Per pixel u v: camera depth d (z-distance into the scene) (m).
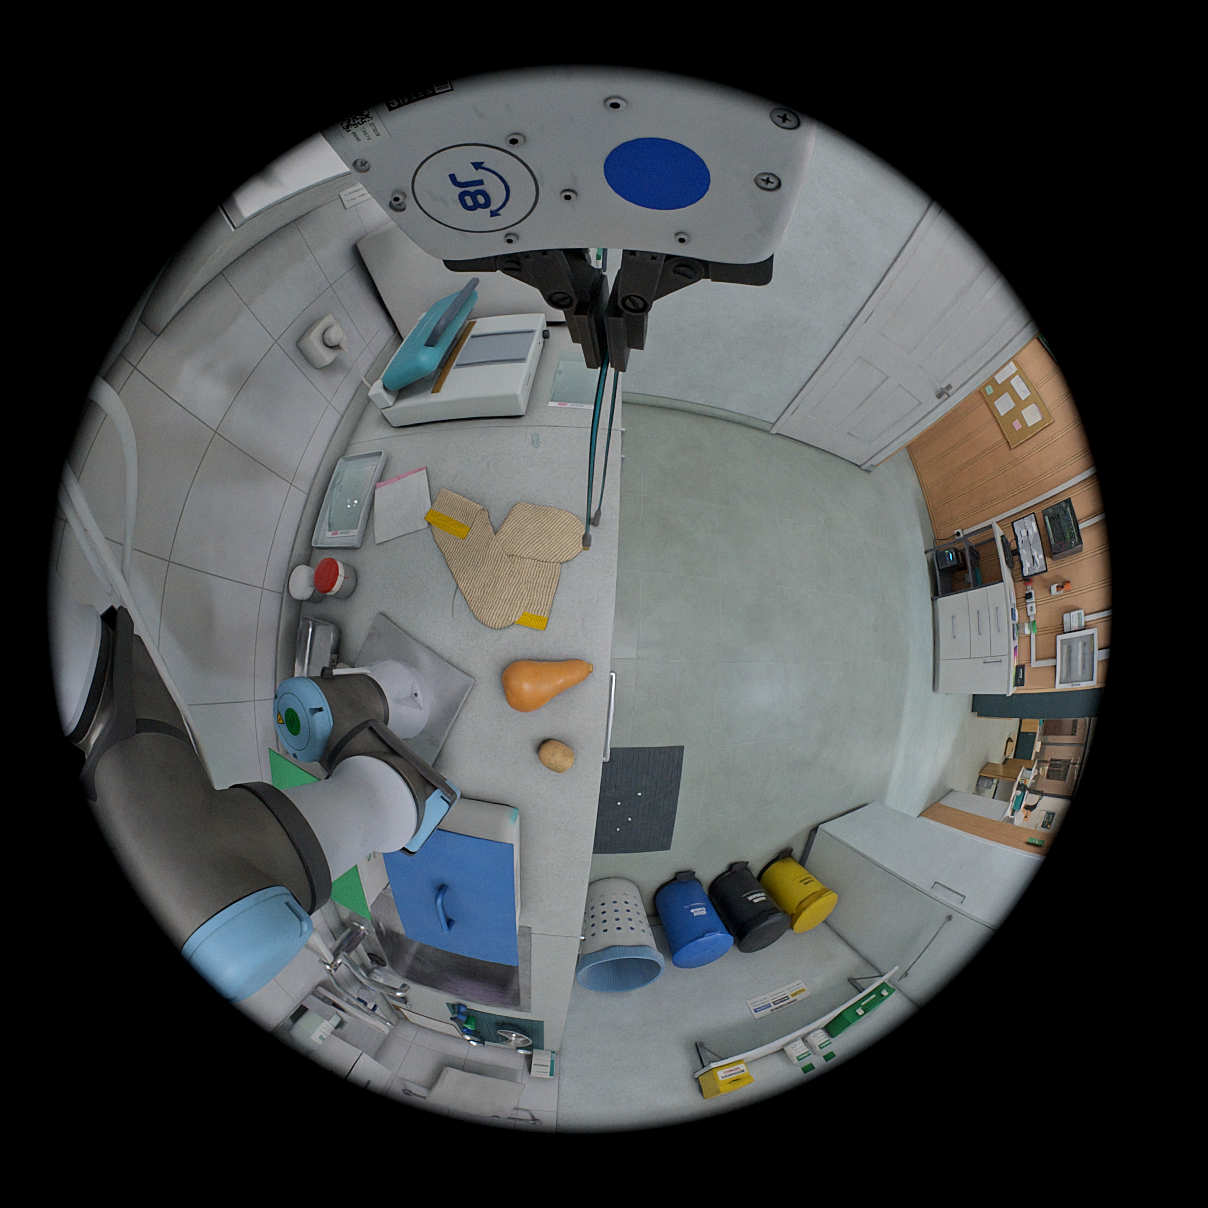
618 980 0.569
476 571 0.433
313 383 0.334
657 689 1.276
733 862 1.099
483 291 0.418
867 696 1.242
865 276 0.315
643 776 1.203
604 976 0.595
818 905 0.604
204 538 0.197
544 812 0.377
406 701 0.353
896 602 1.340
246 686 0.285
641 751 1.225
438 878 0.249
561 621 0.425
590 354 0.102
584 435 0.478
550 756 0.350
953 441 0.979
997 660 0.595
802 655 1.293
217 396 0.144
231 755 0.220
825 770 1.176
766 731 1.232
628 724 1.250
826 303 0.559
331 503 0.460
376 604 0.429
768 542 1.394
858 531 1.420
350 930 0.261
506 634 0.422
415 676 0.386
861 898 0.497
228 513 0.237
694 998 0.411
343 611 0.427
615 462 0.469
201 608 0.201
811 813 1.130
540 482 0.462
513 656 0.417
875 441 1.217
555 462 0.468
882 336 0.537
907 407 0.817
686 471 1.457
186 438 0.118
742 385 1.232
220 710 0.220
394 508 0.448
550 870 0.357
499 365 0.431
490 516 0.452
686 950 0.609
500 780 0.385
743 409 1.409
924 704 1.204
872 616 1.325
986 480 0.712
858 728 1.210
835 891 0.680
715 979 0.497
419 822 0.187
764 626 1.320
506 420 0.486
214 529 0.214
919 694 1.221
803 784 1.169
